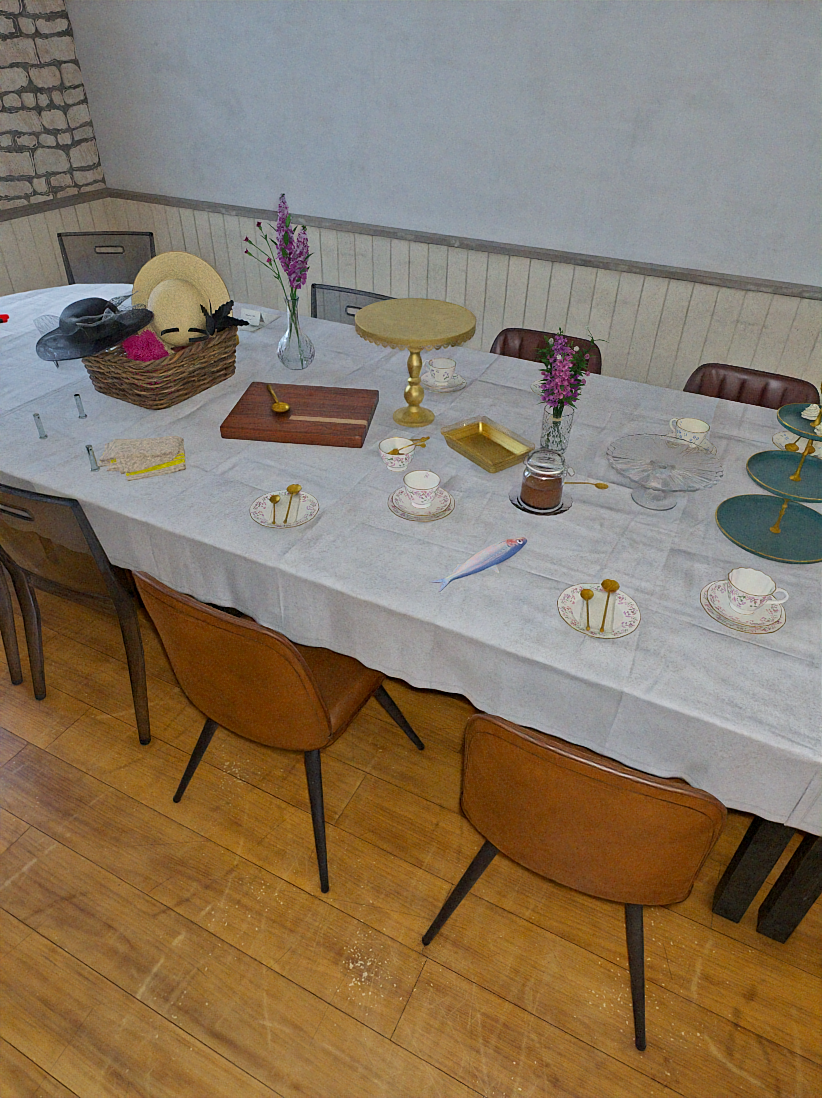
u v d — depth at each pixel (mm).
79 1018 1479
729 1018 1499
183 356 2055
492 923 1649
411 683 1506
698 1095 1390
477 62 2665
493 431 1963
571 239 2852
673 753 1286
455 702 2180
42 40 3257
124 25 3232
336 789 1927
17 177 3331
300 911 1663
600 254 2832
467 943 1612
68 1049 1434
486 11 2564
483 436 1987
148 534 1672
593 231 2798
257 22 2954
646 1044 1458
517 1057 1436
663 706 1228
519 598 1439
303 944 1604
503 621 1380
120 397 2130
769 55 2277
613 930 1640
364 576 1484
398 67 2800
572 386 1799
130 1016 1483
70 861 1751
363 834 1823
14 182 3325
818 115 2301
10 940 1600
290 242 2161
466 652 1390
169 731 2074
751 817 1881
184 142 3417
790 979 1563
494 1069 1419
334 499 1722
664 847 1106
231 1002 1507
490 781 1214
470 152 2848
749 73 2323
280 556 1534
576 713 1338
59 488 1742
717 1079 1412
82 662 2288
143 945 1596
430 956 1588
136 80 3355
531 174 2789
